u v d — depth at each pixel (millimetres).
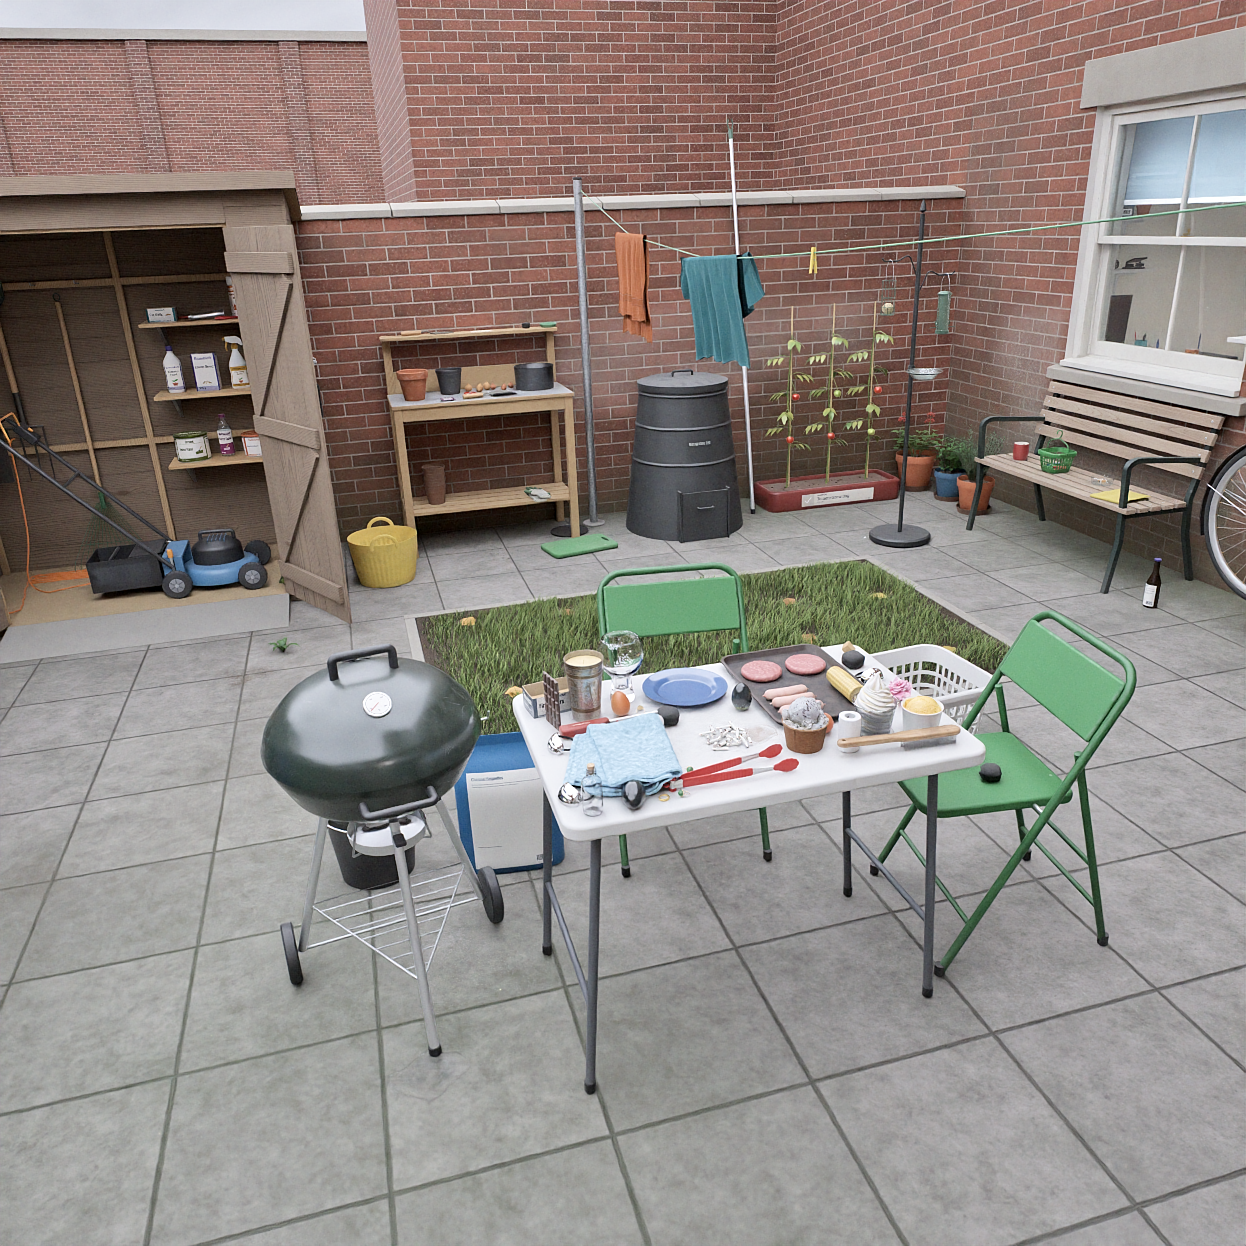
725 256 3587
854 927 2625
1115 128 5120
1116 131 5116
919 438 6813
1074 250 5425
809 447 6374
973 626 4457
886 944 2560
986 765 2433
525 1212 1903
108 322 5178
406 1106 2141
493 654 4268
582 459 6209
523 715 2249
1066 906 2674
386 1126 2095
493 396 5510
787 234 6059
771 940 2589
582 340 5744
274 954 2604
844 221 6127
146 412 5352
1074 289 5473
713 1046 2266
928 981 2358
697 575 5227
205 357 5193
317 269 5417
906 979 2442
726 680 2381
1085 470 5572
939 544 5568
